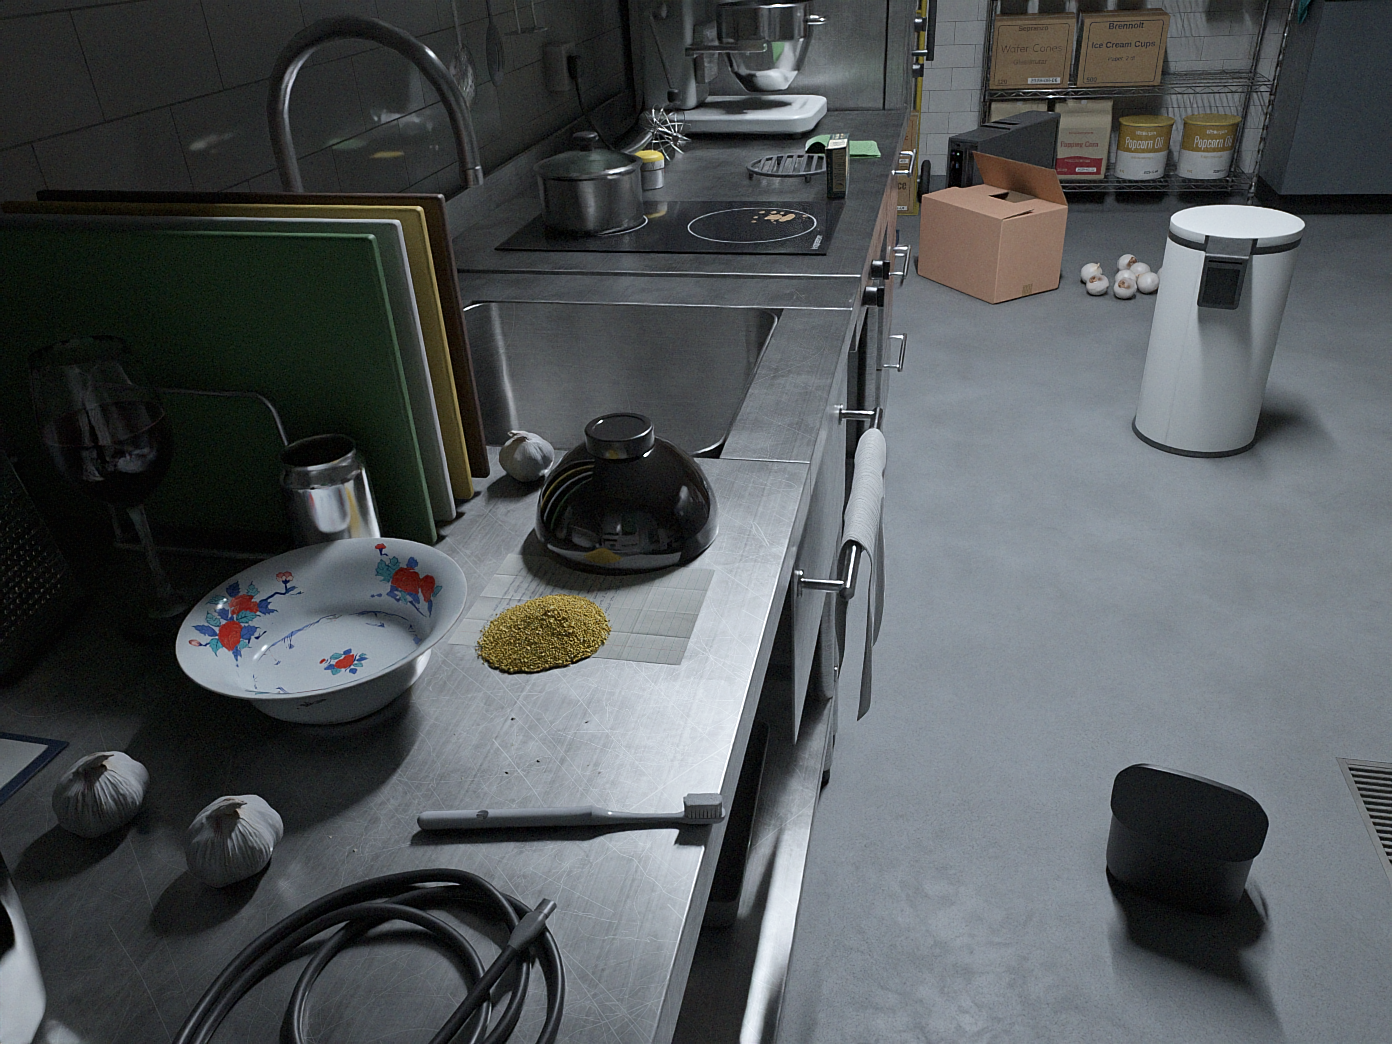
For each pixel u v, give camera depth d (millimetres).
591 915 577
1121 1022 1488
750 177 2065
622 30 2693
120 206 891
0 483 785
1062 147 4907
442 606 743
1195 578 2406
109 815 629
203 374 859
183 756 704
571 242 1717
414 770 681
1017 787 1877
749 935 1410
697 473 900
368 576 796
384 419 844
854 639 2268
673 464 882
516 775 673
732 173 2107
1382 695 2044
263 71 1313
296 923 577
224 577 893
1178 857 1588
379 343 811
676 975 555
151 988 553
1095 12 4788
